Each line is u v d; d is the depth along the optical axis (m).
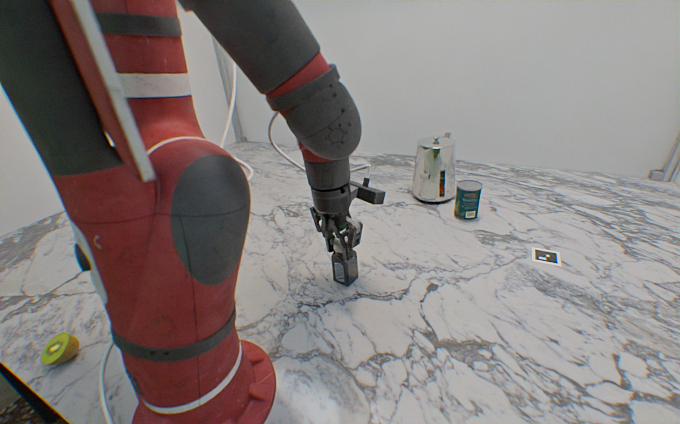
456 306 0.626
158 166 0.353
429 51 1.196
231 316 0.403
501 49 1.092
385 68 1.298
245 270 0.775
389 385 0.495
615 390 0.464
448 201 1.014
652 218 0.848
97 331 0.635
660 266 0.685
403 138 1.398
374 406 0.468
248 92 1.674
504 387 0.479
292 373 0.524
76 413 0.491
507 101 1.154
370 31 1.260
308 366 0.533
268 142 1.768
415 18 1.168
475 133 1.253
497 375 0.496
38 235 1.008
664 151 1.018
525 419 0.438
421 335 0.572
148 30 0.409
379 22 1.230
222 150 0.401
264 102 1.656
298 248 0.842
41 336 0.634
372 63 1.313
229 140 1.790
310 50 0.336
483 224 0.881
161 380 0.368
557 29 1.003
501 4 1.038
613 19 0.936
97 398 0.510
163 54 0.431
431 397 0.474
